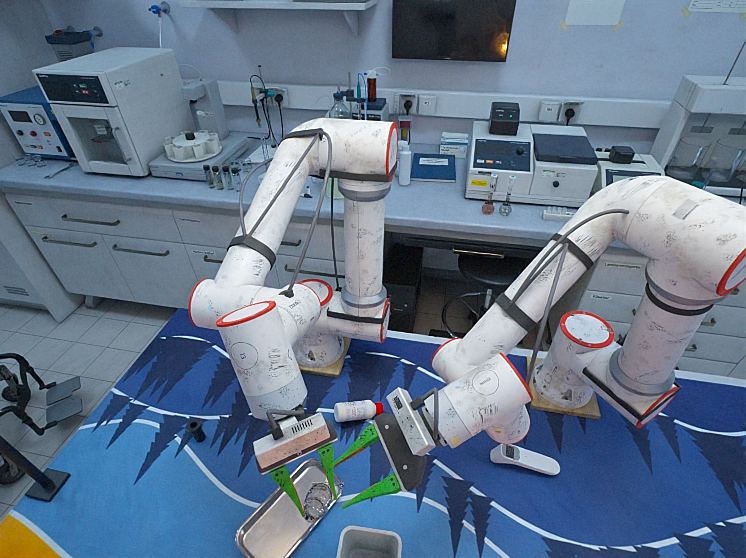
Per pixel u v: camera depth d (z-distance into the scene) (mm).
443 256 2385
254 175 1857
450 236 1622
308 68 2018
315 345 1089
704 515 843
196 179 1802
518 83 1878
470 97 1909
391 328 2289
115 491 890
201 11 1950
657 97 1805
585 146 1572
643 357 749
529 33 1750
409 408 553
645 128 1892
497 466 926
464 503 865
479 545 804
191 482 904
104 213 1905
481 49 1740
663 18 1631
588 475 908
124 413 1039
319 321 1025
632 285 1590
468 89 1935
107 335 2313
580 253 660
